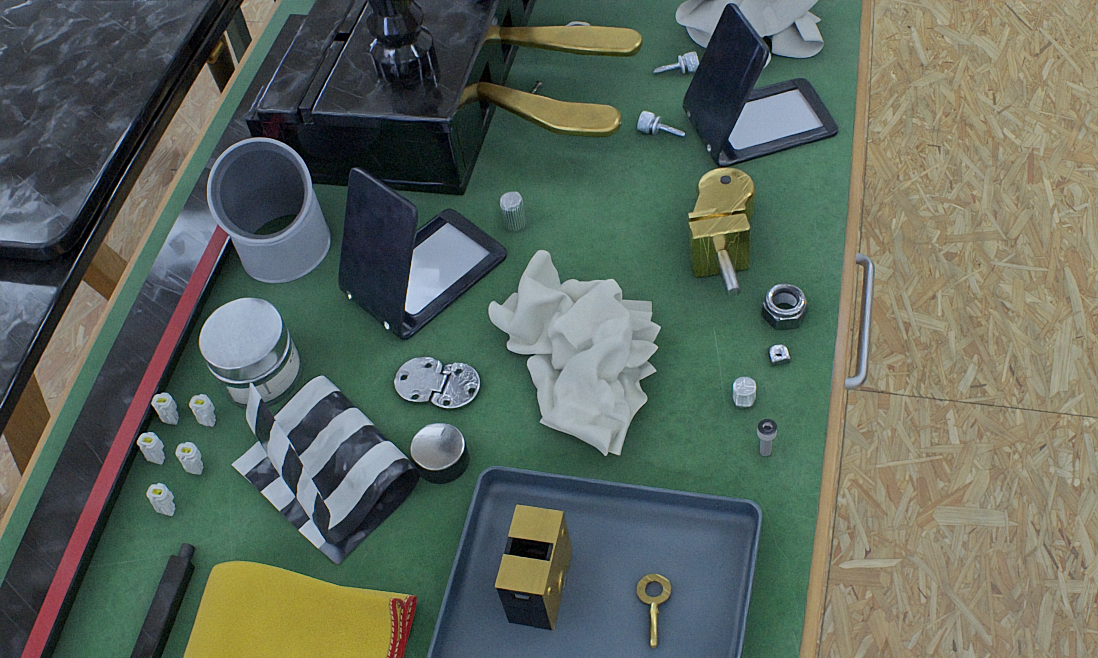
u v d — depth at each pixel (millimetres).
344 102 926
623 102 1026
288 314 921
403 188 984
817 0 1026
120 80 1098
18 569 780
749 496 787
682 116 1009
